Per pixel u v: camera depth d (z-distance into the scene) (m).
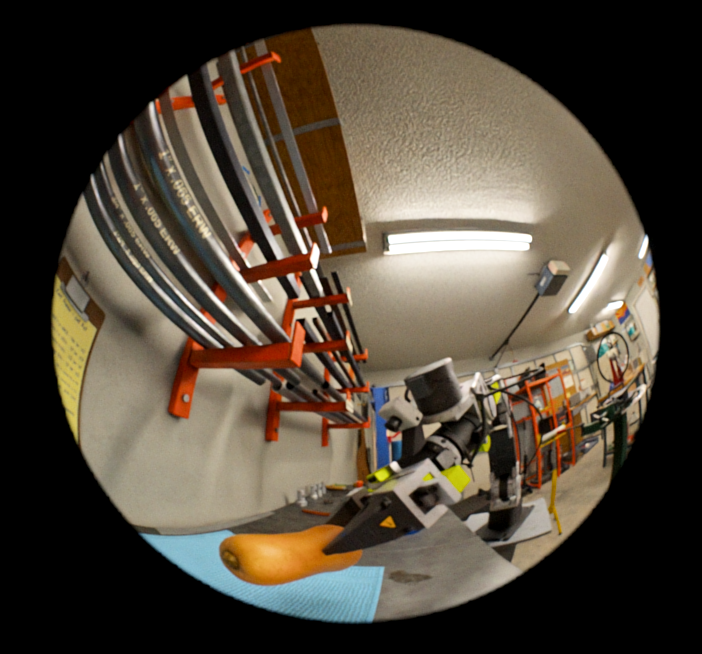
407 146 0.761
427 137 0.697
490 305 1.875
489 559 0.074
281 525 0.302
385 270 1.534
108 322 0.135
